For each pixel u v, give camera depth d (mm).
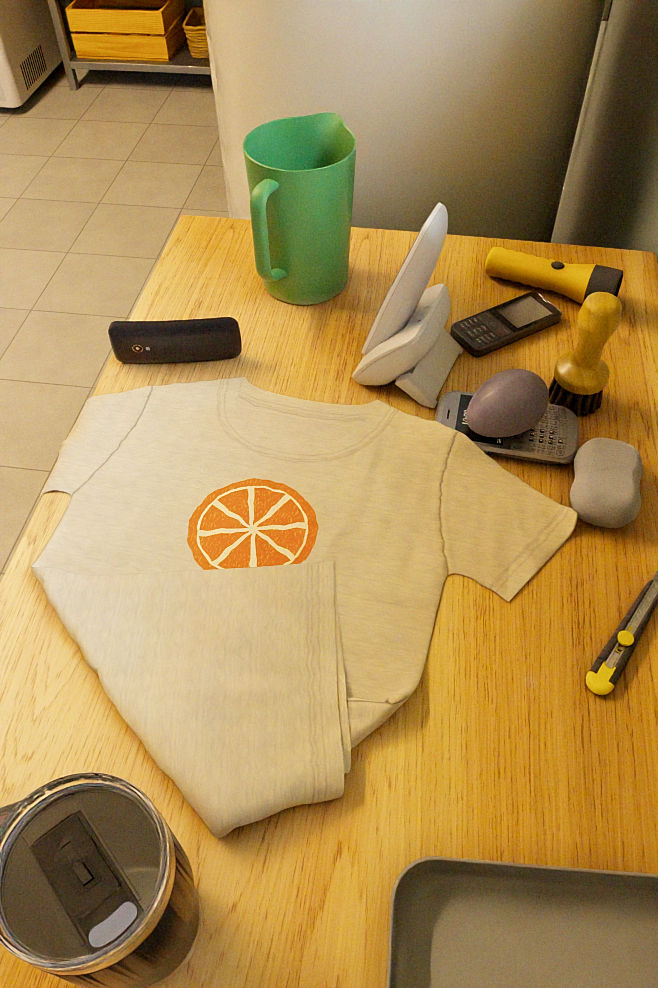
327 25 879
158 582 631
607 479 657
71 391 2051
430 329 722
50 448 1922
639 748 545
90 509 682
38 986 455
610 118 1290
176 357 792
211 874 495
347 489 694
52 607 622
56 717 563
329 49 899
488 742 549
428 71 901
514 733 553
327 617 609
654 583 623
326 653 590
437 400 768
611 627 607
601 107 1377
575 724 557
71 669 587
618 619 611
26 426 1971
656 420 749
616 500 644
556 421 729
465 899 482
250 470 708
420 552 650
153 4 3203
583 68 1020
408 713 564
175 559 648
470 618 613
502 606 620
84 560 647
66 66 3137
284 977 458
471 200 1048
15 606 622
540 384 685
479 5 851
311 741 539
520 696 571
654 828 510
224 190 2686
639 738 550
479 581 633
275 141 812
